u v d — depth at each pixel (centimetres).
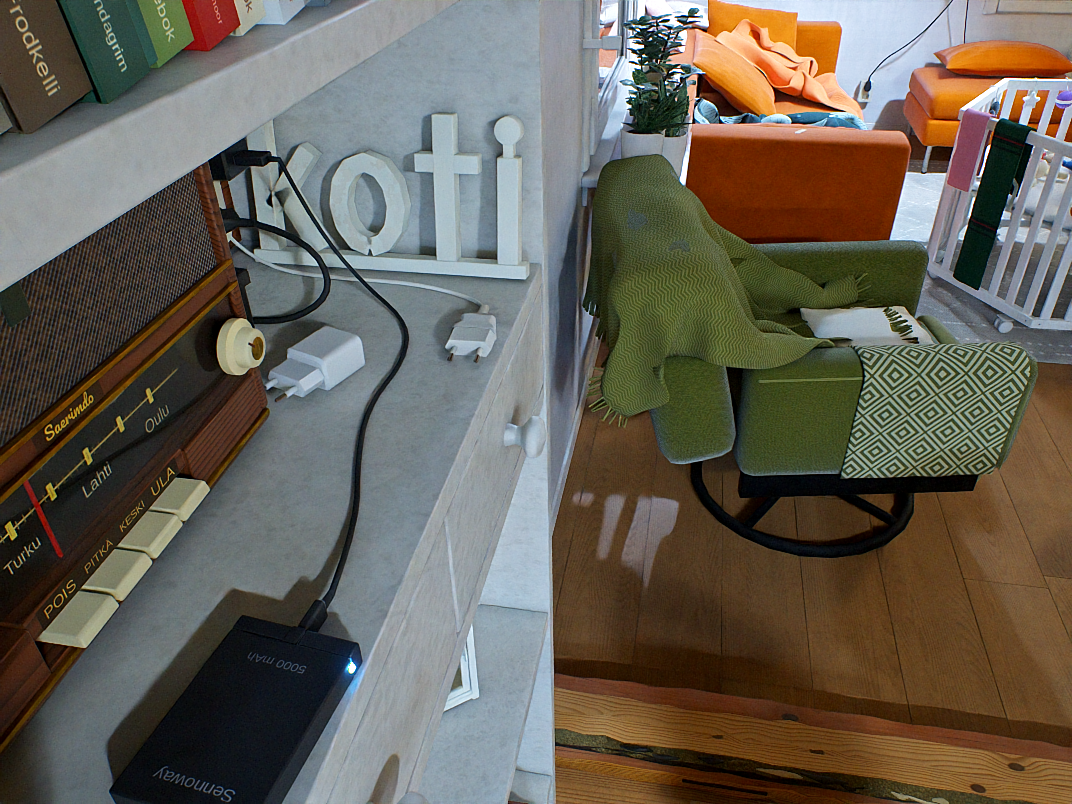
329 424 54.3
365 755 39.2
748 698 167.5
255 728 34.2
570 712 165.5
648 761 159.3
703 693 168.7
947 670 182.6
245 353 46.6
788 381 175.3
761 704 166.4
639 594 202.7
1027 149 278.7
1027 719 172.2
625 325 167.1
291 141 72.1
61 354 36.0
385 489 48.7
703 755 156.1
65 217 17.4
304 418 54.9
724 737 159.2
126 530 40.9
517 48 64.3
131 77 20.6
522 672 92.9
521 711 88.8
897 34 471.6
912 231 378.7
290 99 26.5
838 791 153.6
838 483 198.9
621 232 180.6
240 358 46.7
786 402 178.1
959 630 191.6
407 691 45.0
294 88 26.7
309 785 33.5
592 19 208.1
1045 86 328.9
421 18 37.8
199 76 22.1
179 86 21.2
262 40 25.9
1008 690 178.0
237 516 47.0
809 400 178.0
